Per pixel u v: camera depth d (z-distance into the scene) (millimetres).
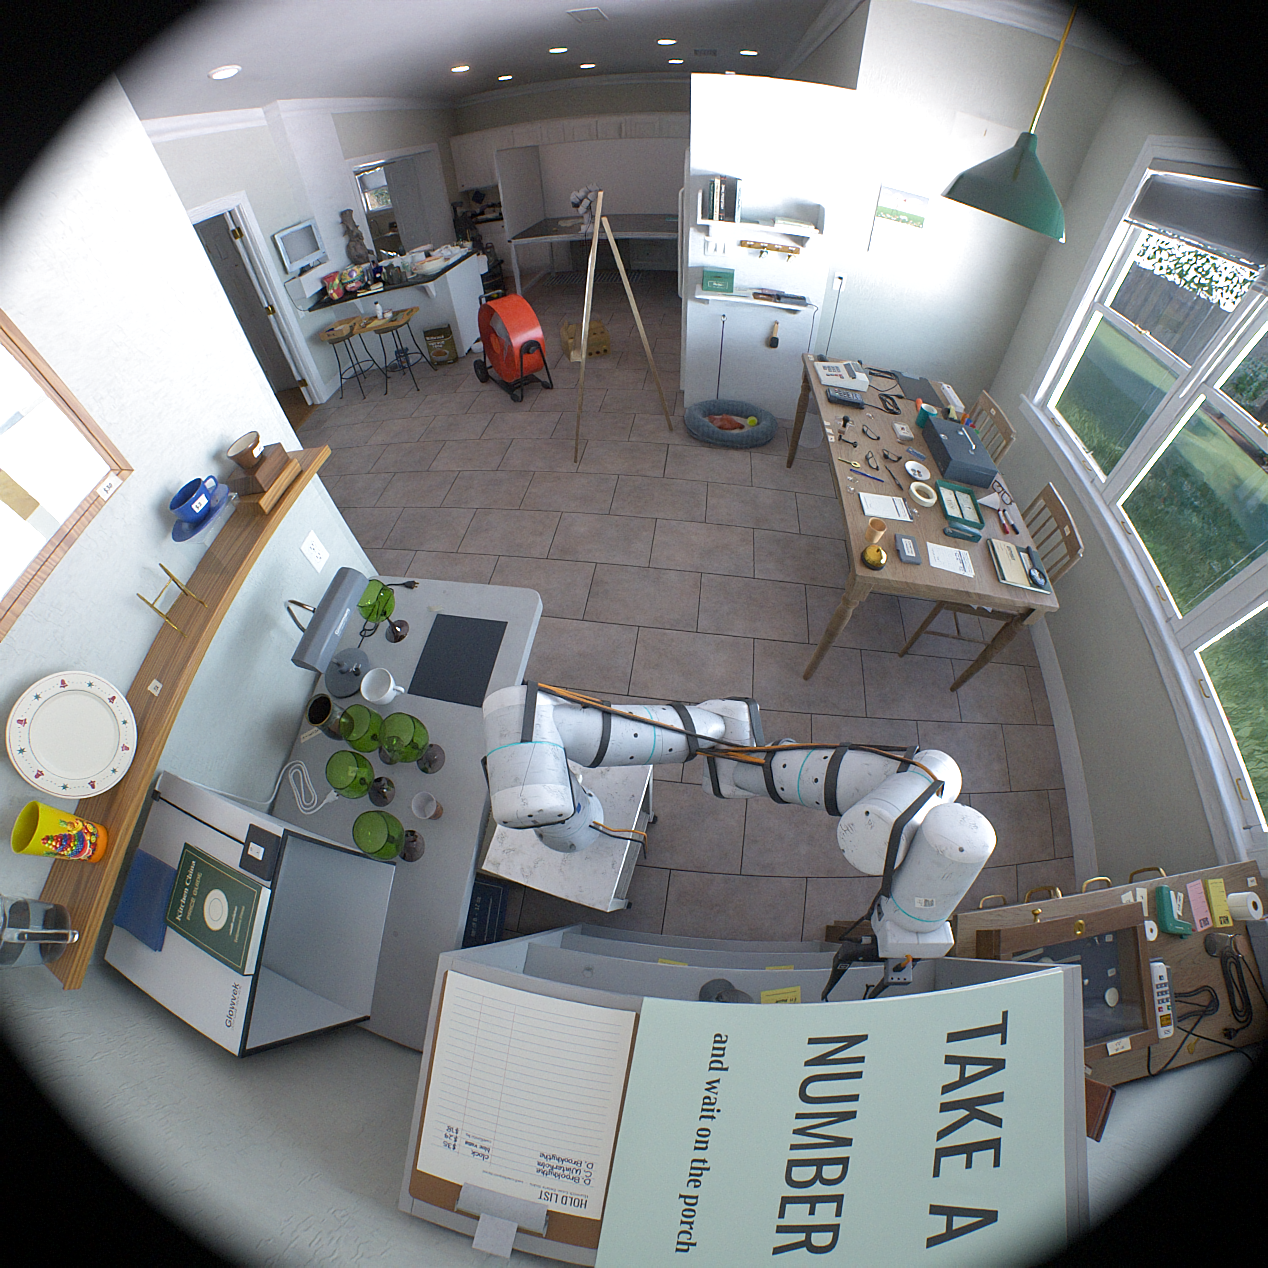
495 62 2144
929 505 1463
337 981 733
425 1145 290
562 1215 253
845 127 1343
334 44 1130
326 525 1167
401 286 2889
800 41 1672
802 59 1880
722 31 1677
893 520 1429
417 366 3746
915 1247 197
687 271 2277
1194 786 870
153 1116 221
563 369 3449
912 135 1279
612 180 3865
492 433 2982
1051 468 1834
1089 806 1374
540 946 742
